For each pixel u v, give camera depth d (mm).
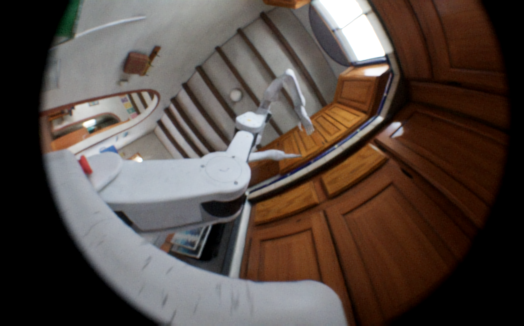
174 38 1112
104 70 454
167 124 2801
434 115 263
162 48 1076
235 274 233
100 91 516
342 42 1473
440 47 145
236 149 441
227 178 260
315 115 1840
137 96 2504
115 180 93
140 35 636
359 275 103
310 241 281
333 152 578
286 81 870
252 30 2153
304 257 232
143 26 589
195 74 2411
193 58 1890
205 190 204
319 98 2471
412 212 146
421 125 301
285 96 2455
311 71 2424
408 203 176
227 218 275
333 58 2024
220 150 3016
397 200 209
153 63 1136
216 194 216
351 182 393
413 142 294
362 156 452
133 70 809
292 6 1332
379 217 211
